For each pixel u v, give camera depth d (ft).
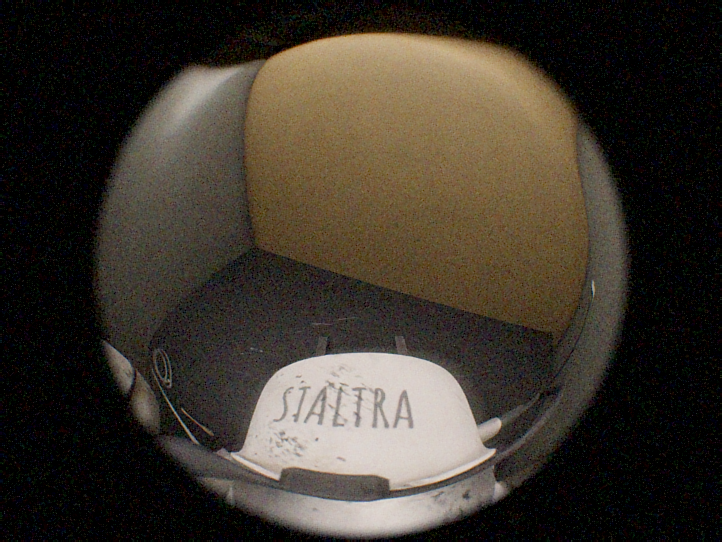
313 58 1.020
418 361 0.203
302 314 1.596
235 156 1.905
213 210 1.909
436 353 1.304
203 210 1.771
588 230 0.467
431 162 1.343
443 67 0.750
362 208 1.783
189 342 1.183
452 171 1.308
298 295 1.775
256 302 1.673
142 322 0.825
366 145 1.475
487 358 1.213
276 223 2.329
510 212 1.232
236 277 1.949
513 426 0.600
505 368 1.104
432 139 1.244
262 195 2.212
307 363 0.199
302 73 1.200
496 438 0.593
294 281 1.931
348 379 0.167
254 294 1.755
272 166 1.945
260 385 1.053
